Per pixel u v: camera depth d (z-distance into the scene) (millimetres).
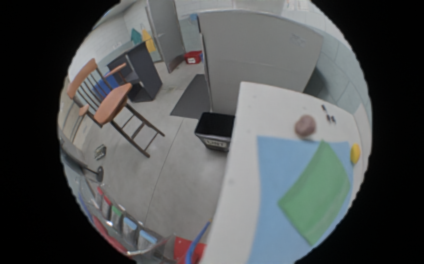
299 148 182
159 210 794
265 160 180
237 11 299
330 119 205
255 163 182
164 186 944
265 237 100
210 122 1063
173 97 1723
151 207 805
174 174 1017
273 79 565
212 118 1006
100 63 1457
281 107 252
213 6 1368
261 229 111
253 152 194
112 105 603
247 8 327
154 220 722
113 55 1796
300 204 114
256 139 209
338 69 276
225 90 746
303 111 239
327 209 78
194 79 1968
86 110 330
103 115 547
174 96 1736
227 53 512
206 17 352
